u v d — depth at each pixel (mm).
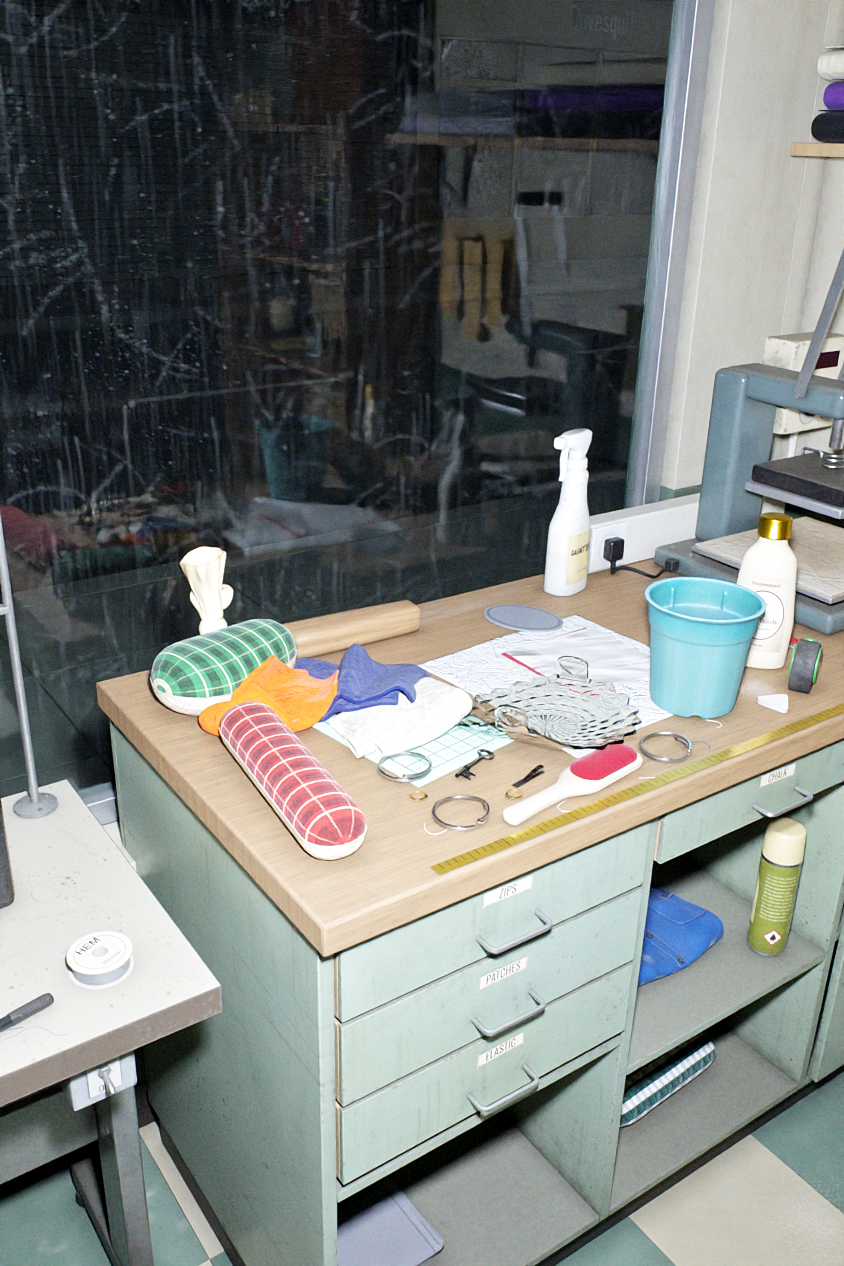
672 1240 1820
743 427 2011
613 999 1529
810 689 1632
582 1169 1751
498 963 1354
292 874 1211
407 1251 1638
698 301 2086
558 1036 1483
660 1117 1917
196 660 1507
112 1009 1214
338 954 1197
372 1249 1640
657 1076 1938
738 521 2097
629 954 1513
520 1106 1866
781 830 1781
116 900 1386
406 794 1364
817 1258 1797
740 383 1978
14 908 1367
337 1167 1334
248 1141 1522
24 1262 1760
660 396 2166
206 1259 1772
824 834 1822
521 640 1789
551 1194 1772
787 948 1880
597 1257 1790
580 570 1969
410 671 1562
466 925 1294
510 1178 1798
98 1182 1830
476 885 1245
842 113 1924
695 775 1421
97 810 1765
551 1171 1811
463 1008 1345
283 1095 1366
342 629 1719
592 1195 1743
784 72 2010
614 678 1665
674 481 2225
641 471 2230
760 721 1557
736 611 1600
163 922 1349
